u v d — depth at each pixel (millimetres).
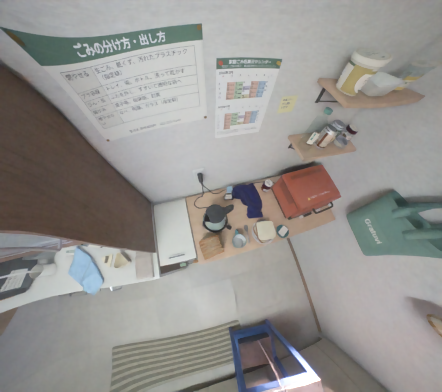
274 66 368
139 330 1275
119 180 585
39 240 276
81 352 1149
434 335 532
